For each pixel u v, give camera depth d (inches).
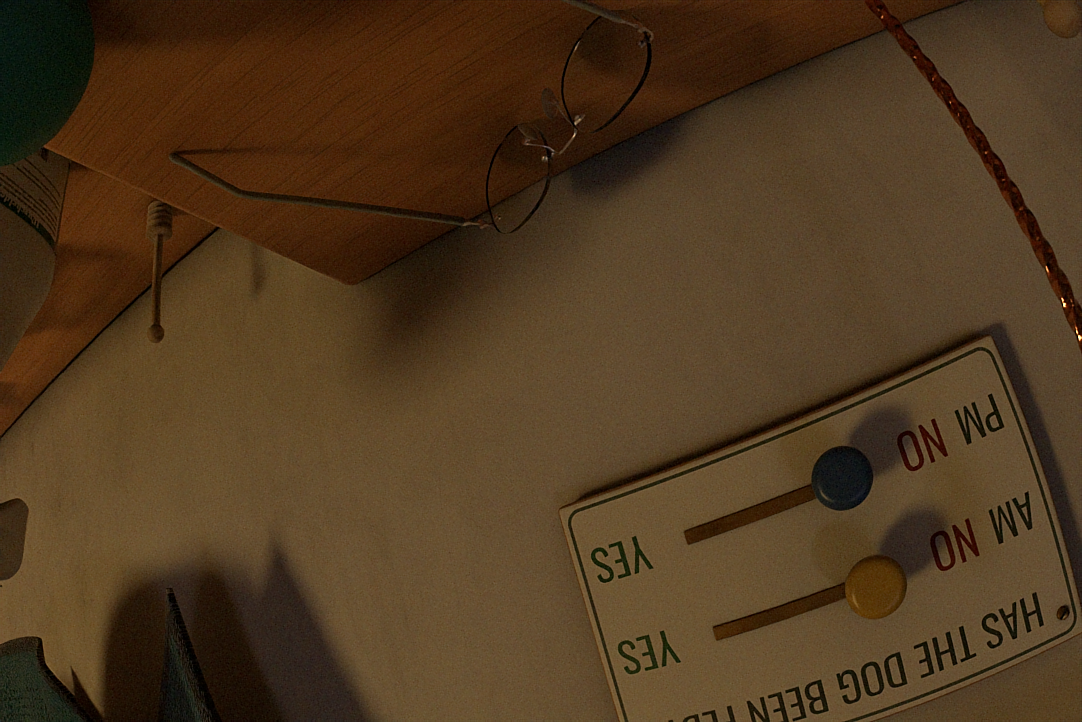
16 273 9.62
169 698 12.00
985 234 8.78
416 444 12.92
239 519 14.93
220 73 7.62
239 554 14.72
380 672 12.23
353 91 8.86
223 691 14.25
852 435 8.88
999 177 5.14
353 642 12.67
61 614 19.21
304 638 13.29
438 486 12.49
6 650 13.00
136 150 8.26
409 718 11.72
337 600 13.07
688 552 9.65
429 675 11.73
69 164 12.04
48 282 10.86
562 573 11.02
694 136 11.57
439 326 13.25
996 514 7.57
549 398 11.83
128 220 15.64
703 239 11.11
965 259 8.90
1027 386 8.07
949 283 8.98
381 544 12.83
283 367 15.16
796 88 10.80
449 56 8.77
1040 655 7.05
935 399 8.37
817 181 10.34
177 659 11.83
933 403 8.38
